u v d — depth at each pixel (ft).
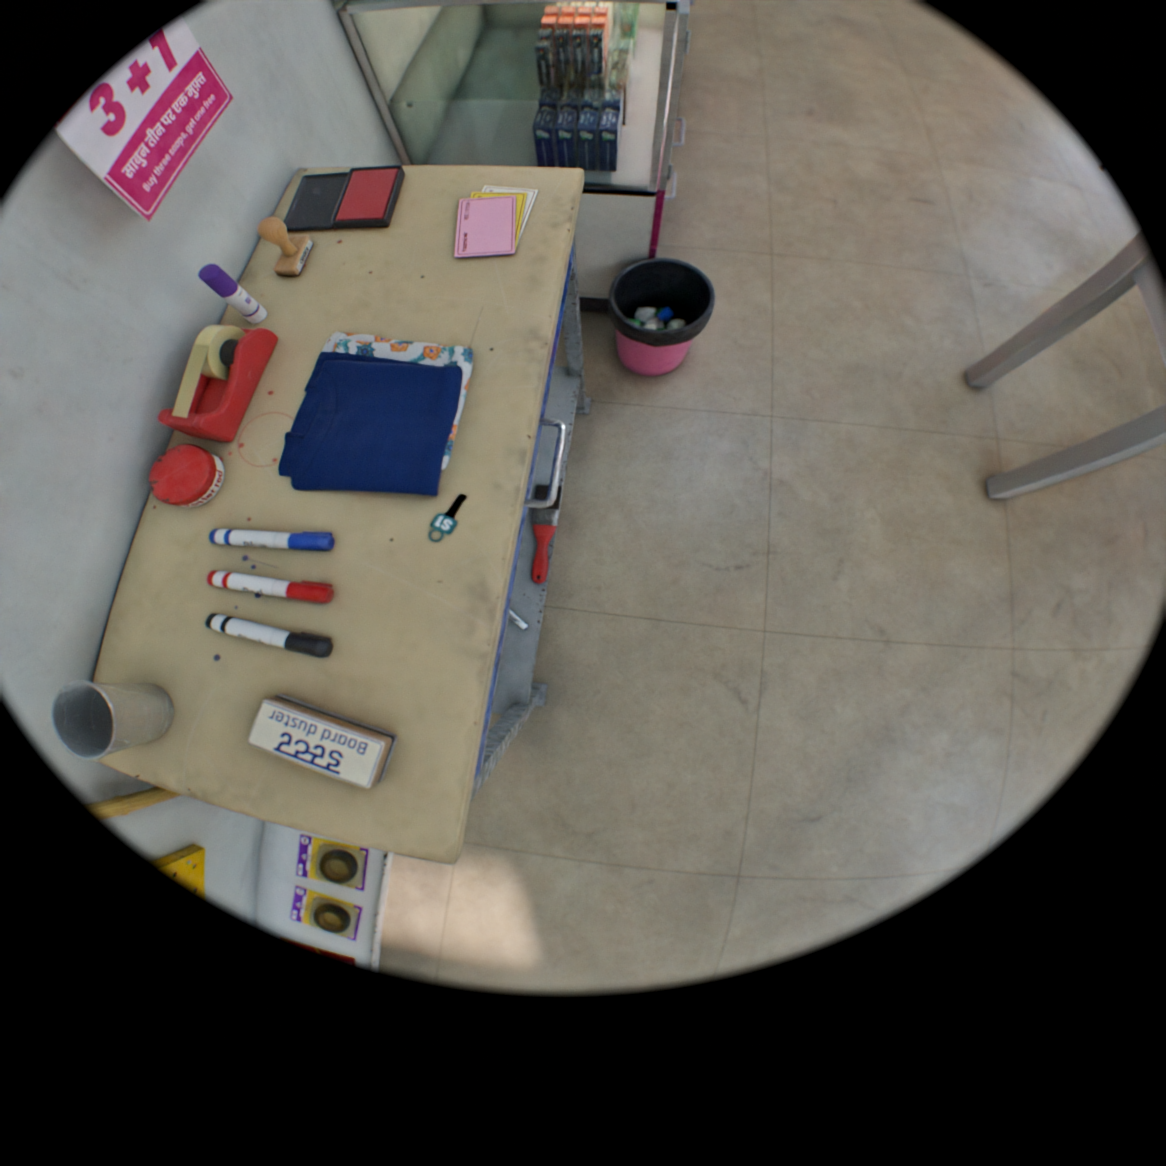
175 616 1.618
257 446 1.815
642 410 4.596
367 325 1.964
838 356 4.666
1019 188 5.302
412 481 1.659
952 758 3.461
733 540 4.155
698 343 4.796
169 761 1.454
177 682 1.542
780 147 5.637
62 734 1.246
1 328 1.188
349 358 1.859
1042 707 3.513
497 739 2.302
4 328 1.198
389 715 1.483
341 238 2.131
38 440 1.358
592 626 3.994
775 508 4.223
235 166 1.959
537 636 3.318
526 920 3.269
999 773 3.374
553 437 3.788
